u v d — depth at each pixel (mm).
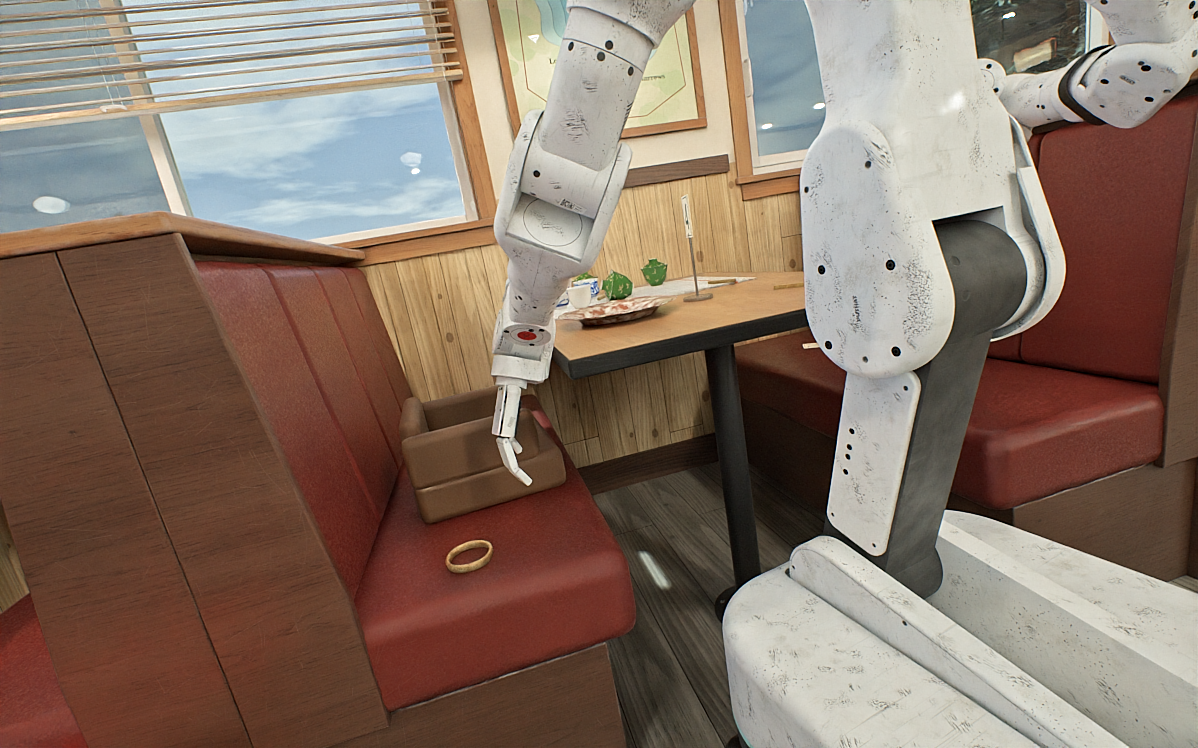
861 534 708
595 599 808
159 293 600
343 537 810
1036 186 561
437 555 897
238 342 693
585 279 1756
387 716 760
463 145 1730
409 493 1184
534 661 808
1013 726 530
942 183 528
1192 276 964
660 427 2077
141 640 663
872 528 688
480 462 1009
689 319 967
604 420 2017
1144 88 666
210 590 671
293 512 677
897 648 645
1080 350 1154
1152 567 1127
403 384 1701
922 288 491
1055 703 514
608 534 877
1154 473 1075
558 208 643
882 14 513
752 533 1223
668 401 2064
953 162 533
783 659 656
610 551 826
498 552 871
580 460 2024
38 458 602
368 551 896
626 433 2048
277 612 695
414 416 1036
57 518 617
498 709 826
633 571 1529
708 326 863
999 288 541
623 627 831
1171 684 533
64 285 578
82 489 618
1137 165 1022
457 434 989
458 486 1004
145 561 647
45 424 597
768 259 2053
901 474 634
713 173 1927
